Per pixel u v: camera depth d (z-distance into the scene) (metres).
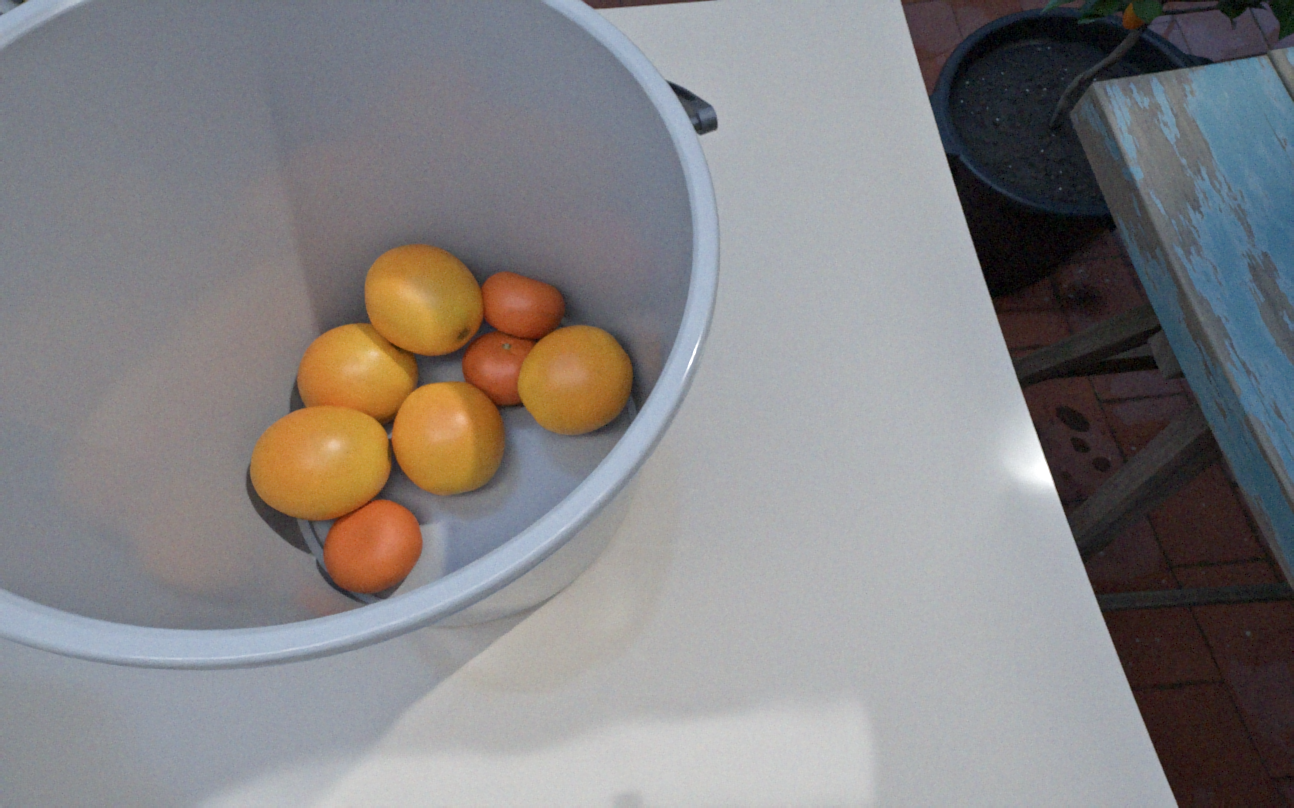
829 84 0.608
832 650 0.443
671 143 0.281
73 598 0.229
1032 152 1.206
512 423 0.487
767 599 0.453
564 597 0.451
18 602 0.213
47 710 0.427
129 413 0.347
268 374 0.444
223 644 0.208
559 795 0.412
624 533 0.466
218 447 0.403
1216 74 0.658
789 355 0.516
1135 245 0.624
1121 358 1.113
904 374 0.512
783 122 0.593
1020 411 0.504
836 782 0.418
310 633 0.209
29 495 0.274
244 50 0.334
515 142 0.383
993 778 0.421
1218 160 0.625
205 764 0.417
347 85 0.361
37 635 0.209
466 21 0.330
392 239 0.451
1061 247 1.243
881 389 0.508
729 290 0.535
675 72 0.610
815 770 0.420
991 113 1.233
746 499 0.476
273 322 0.435
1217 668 1.207
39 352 0.309
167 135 0.339
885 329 0.525
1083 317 1.431
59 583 0.238
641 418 0.235
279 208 0.397
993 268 1.326
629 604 0.450
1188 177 0.619
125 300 0.349
